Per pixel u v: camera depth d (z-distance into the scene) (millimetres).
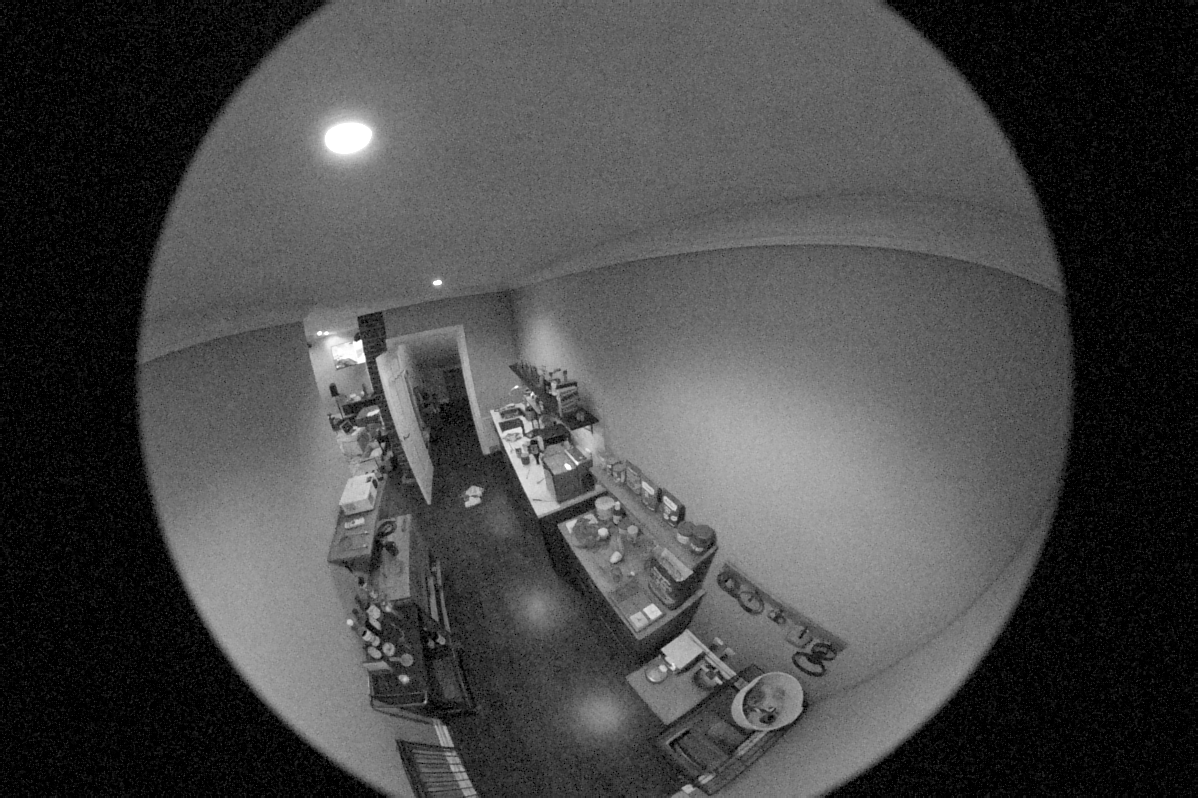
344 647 453
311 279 624
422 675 597
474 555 2209
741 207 600
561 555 1986
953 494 247
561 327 2159
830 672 433
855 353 504
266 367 658
